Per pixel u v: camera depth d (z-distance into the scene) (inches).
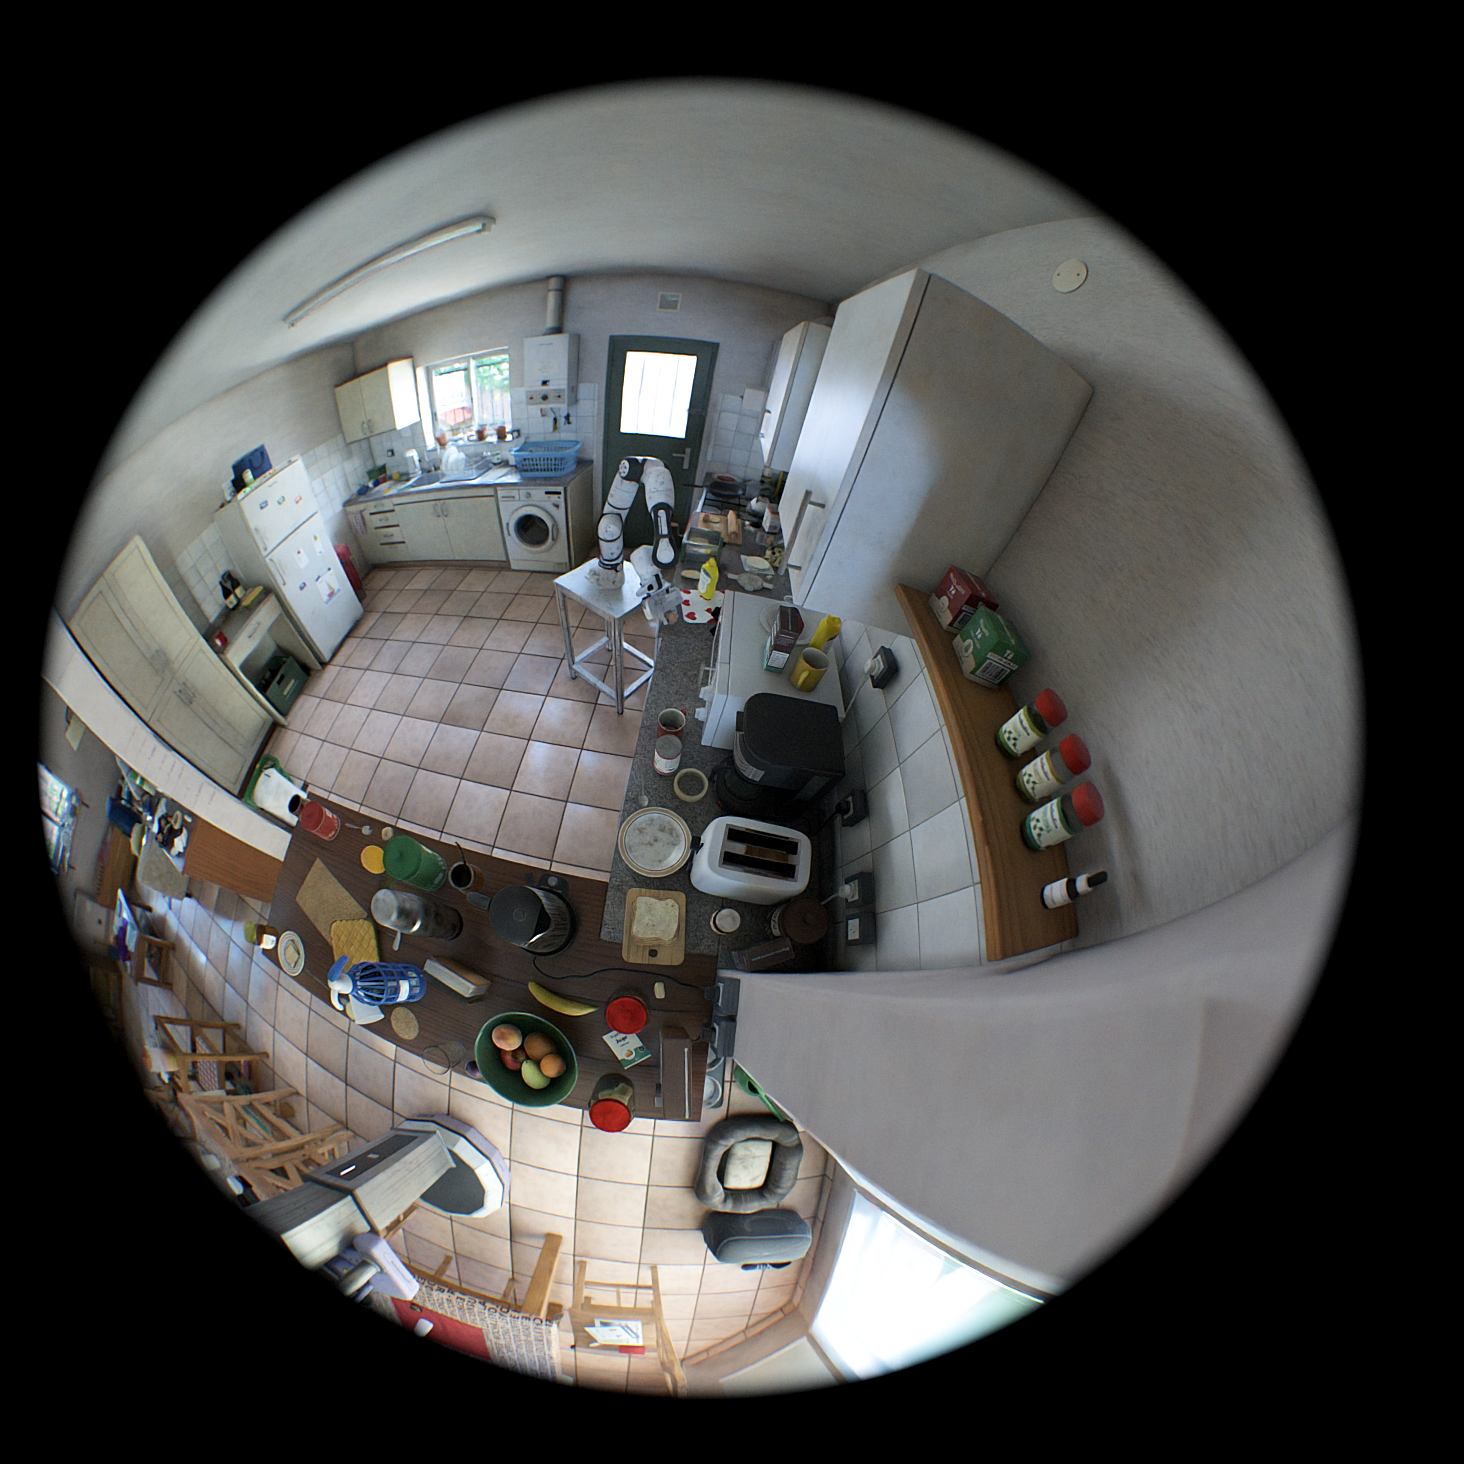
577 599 67.27
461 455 83.10
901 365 10.41
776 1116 41.48
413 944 26.99
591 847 71.21
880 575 21.68
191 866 20.30
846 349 15.20
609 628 92.34
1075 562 11.94
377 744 72.91
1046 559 14.08
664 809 39.49
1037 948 9.28
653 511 46.85
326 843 29.23
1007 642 14.25
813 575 22.67
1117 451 6.83
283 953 19.72
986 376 9.16
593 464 101.32
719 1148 38.10
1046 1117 2.20
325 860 28.18
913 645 29.04
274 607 53.98
